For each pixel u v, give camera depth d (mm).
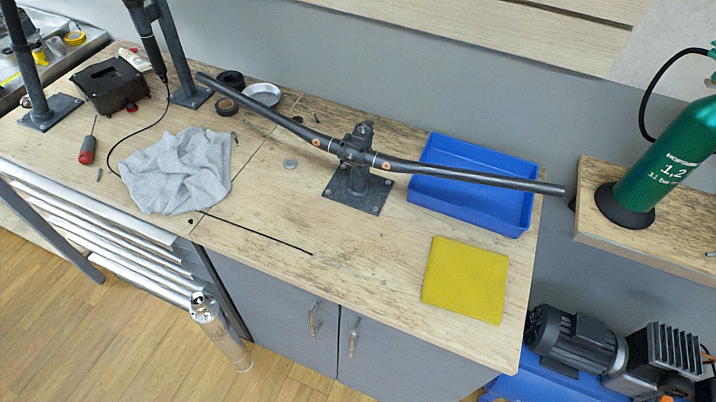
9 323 1524
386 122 1029
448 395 948
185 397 1394
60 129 967
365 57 928
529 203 825
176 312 1587
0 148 919
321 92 1069
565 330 1019
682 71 678
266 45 1022
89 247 1212
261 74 1109
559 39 708
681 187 833
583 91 779
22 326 1520
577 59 721
